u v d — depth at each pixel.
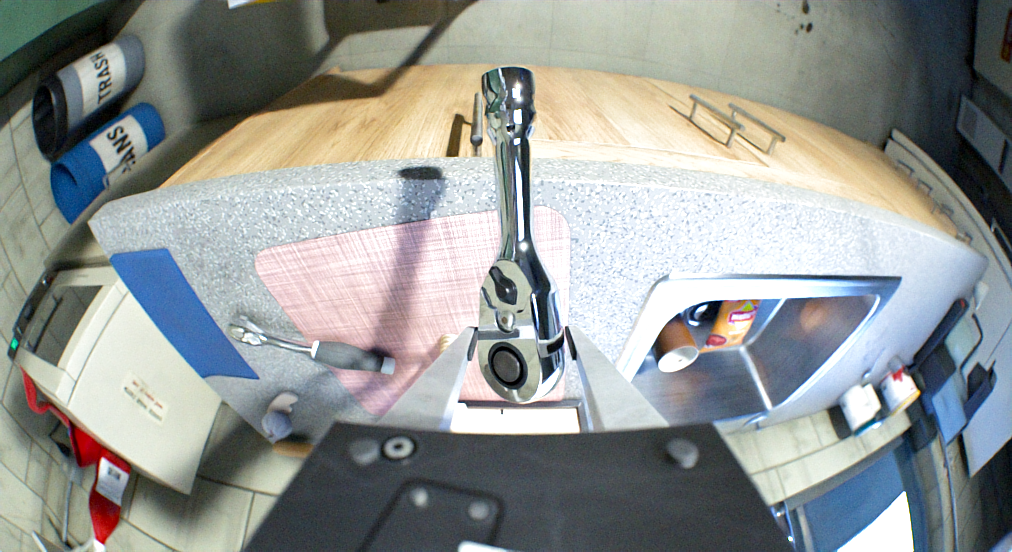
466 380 0.426
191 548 0.445
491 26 0.860
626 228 0.275
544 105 0.524
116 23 0.539
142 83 0.772
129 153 0.760
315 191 0.241
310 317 0.337
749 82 0.931
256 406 0.500
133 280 0.282
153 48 0.697
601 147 0.400
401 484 0.056
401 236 0.272
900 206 0.431
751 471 0.628
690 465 0.056
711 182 0.262
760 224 0.272
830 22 0.688
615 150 0.396
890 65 0.695
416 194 0.249
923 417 0.595
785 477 0.602
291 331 0.356
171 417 0.461
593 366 0.138
